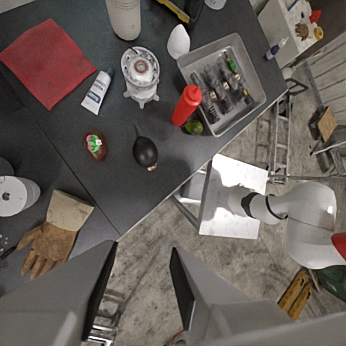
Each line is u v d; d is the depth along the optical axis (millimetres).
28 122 339
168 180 455
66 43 359
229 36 472
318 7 1295
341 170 2070
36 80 340
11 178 273
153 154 367
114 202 405
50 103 348
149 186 436
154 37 439
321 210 329
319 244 308
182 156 470
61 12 358
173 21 459
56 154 359
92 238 386
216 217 659
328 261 301
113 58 401
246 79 547
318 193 341
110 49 398
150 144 363
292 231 373
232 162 687
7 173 312
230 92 526
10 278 326
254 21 573
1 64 319
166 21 451
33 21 338
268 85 595
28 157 339
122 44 409
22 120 334
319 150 2119
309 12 1103
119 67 407
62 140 363
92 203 387
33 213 342
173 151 460
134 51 331
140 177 428
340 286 1744
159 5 443
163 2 427
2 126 322
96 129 389
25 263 316
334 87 2018
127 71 340
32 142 342
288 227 393
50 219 336
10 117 327
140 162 366
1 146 321
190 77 456
